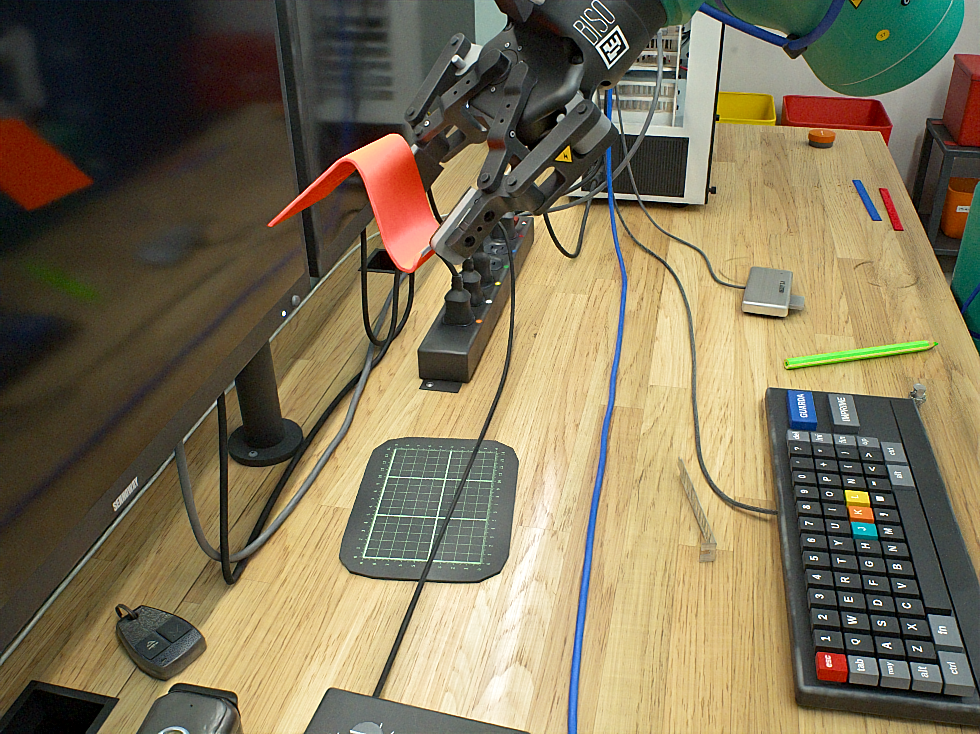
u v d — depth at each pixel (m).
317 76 0.701
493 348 0.985
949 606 0.611
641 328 1.015
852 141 1.559
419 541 0.725
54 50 0.413
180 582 0.694
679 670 0.614
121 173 0.473
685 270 1.138
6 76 0.386
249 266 0.624
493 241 1.139
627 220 1.278
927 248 1.181
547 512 0.755
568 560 0.707
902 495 0.711
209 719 0.529
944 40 0.552
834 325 1.012
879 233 1.224
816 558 0.654
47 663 0.628
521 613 0.661
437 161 0.524
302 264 0.710
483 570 0.696
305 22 0.670
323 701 0.553
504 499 0.766
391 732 0.533
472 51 0.527
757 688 0.599
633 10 0.458
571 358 0.964
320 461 0.811
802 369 0.935
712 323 1.021
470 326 0.955
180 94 0.519
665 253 1.182
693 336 0.991
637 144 1.145
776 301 1.024
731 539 0.722
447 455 0.820
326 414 0.875
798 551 0.680
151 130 0.495
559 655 0.627
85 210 0.448
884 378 0.917
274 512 0.763
